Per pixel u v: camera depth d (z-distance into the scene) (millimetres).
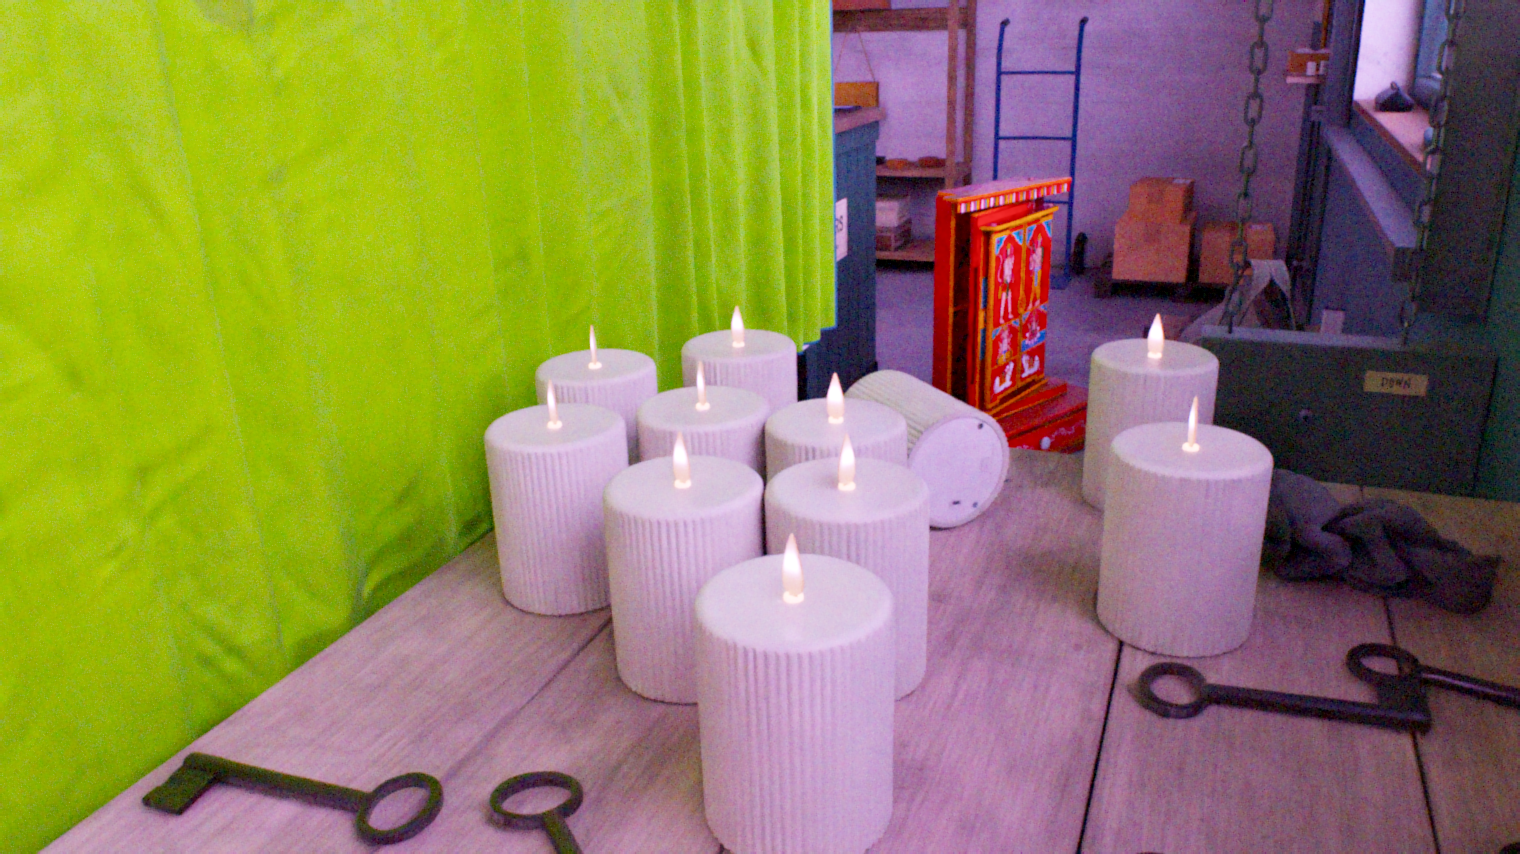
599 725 599
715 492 604
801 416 712
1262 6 4836
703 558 587
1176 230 4688
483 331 885
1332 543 690
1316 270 3378
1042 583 730
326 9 699
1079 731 580
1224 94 5007
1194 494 607
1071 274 5351
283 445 696
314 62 701
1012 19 5241
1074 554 767
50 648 572
